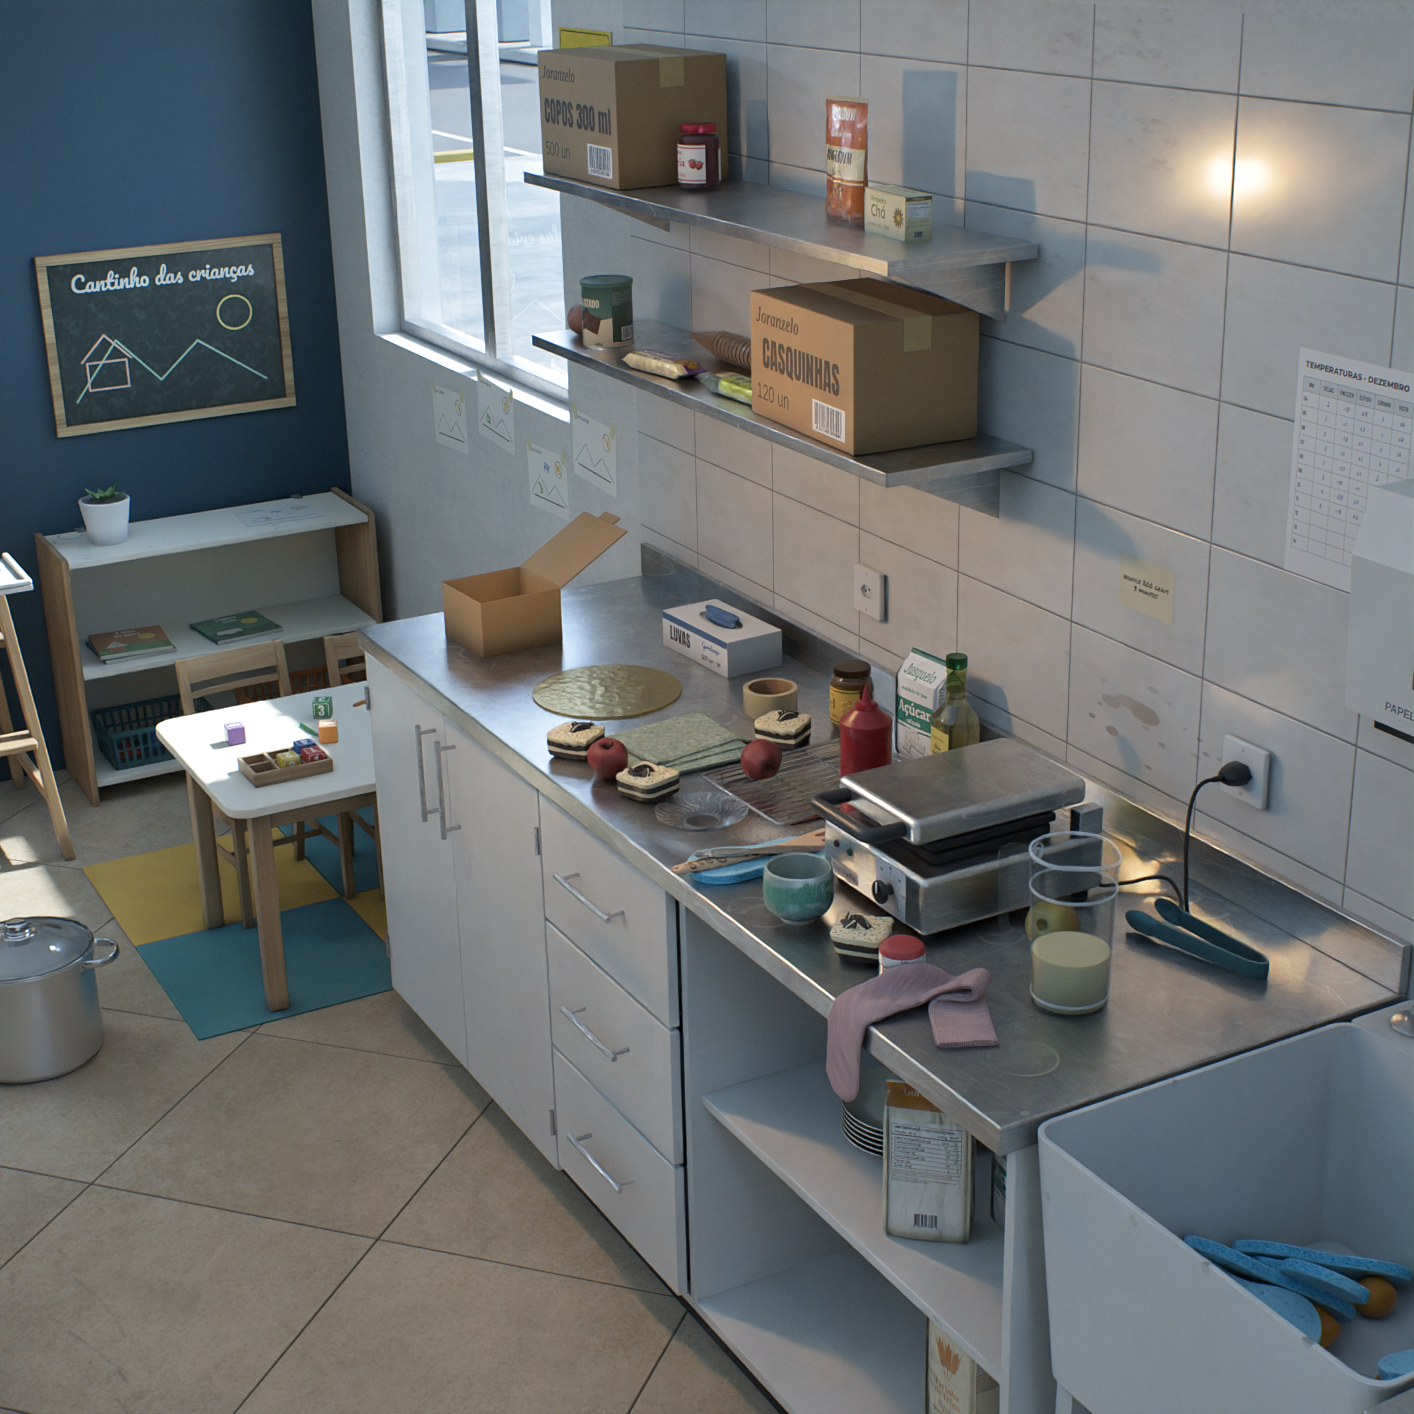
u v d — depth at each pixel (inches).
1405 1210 108.87
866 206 133.02
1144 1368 98.02
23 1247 156.21
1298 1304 104.70
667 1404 138.52
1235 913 121.91
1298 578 114.51
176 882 211.53
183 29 222.07
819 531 156.89
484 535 213.50
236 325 233.49
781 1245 142.66
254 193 230.56
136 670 227.34
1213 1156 108.08
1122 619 128.17
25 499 228.75
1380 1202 110.34
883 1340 136.45
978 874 119.21
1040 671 136.38
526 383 204.97
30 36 215.32
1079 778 122.74
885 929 117.54
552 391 200.15
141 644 230.22
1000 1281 117.17
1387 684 104.50
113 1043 183.04
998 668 140.36
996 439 134.51
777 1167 128.10
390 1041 182.26
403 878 174.27
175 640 234.08
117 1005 189.18
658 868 129.99
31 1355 144.62
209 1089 175.74
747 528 166.26
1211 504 119.39
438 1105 172.65
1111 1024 110.69
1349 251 106.99
